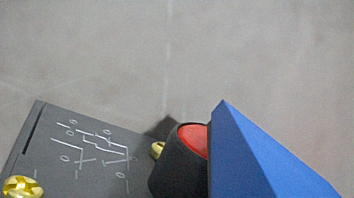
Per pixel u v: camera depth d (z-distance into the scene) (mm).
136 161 81
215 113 67
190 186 69
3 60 86
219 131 58
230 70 90
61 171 69
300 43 90
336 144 98
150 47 88
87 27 85
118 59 88
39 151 72
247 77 91
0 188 59
